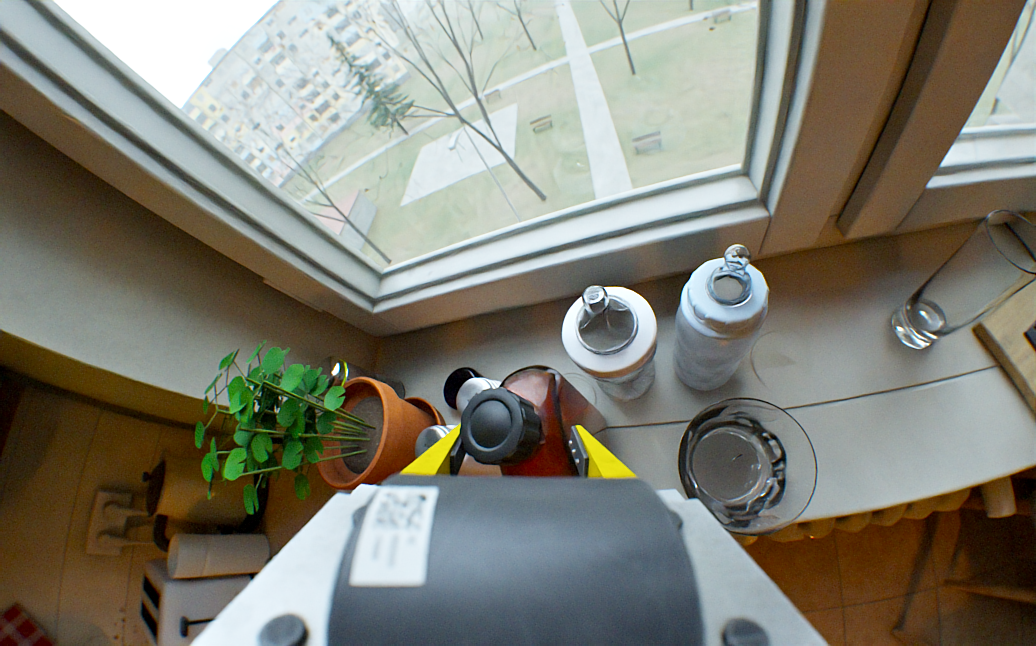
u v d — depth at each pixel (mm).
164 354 224
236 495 516
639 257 274
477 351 408
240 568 443
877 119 150
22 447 285
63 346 145
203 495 461
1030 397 130
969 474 147
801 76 130
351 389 330
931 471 165
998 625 337
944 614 452
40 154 121
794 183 188
